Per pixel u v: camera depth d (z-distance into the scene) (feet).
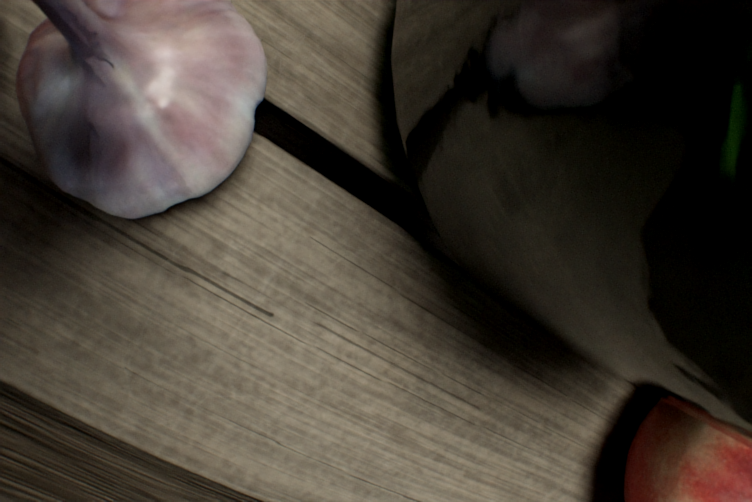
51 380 0.402
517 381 0.541
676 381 0.627
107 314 0.408
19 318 0.386
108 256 0.400
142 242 0.406
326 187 0.443
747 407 0.455
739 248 0.619
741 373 0.532
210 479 0.464
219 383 0.447
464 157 0.476
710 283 0.612
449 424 0.526
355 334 0.476
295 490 0.490
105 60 0.243
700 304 0.613
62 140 0.274
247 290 0.440
